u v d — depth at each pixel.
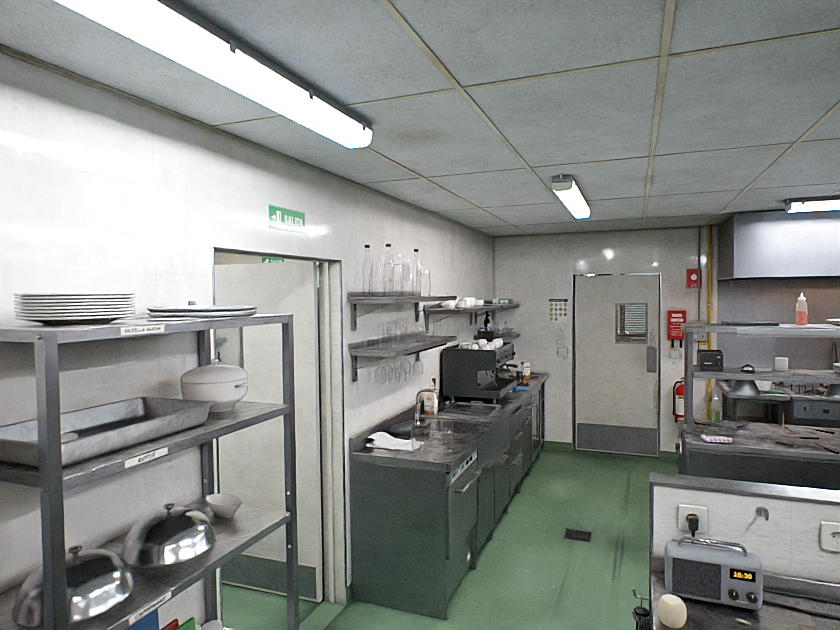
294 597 1.999
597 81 1.744
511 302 6.166
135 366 1.852
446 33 1.411
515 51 1.520
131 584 1.465
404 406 4.015
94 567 1.403
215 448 2.207
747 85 1.791
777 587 1.697
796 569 1.698
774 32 1.424
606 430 6.151
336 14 1.309
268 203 2.520
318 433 3.208
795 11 1.318
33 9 1.272
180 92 1.800
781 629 1.507
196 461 2.111
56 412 1.175
